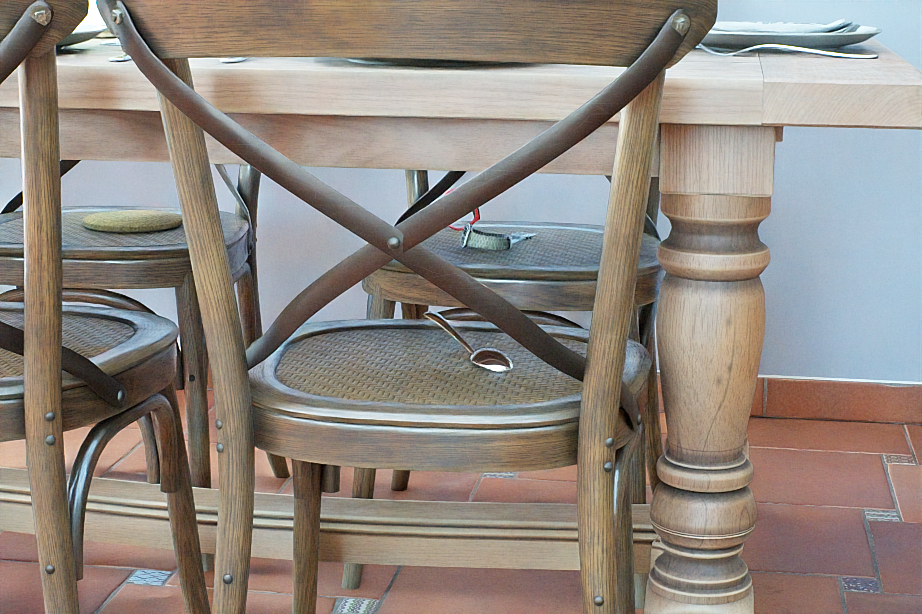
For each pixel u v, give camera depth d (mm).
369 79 1648
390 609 2341
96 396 1756
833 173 3185
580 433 1606
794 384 3273
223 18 1421
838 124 1590
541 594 2398
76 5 1500
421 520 2139
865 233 3199
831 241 3212
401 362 1791
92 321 1982
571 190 3266
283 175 1474
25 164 1575
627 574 1999
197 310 2459
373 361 1795
